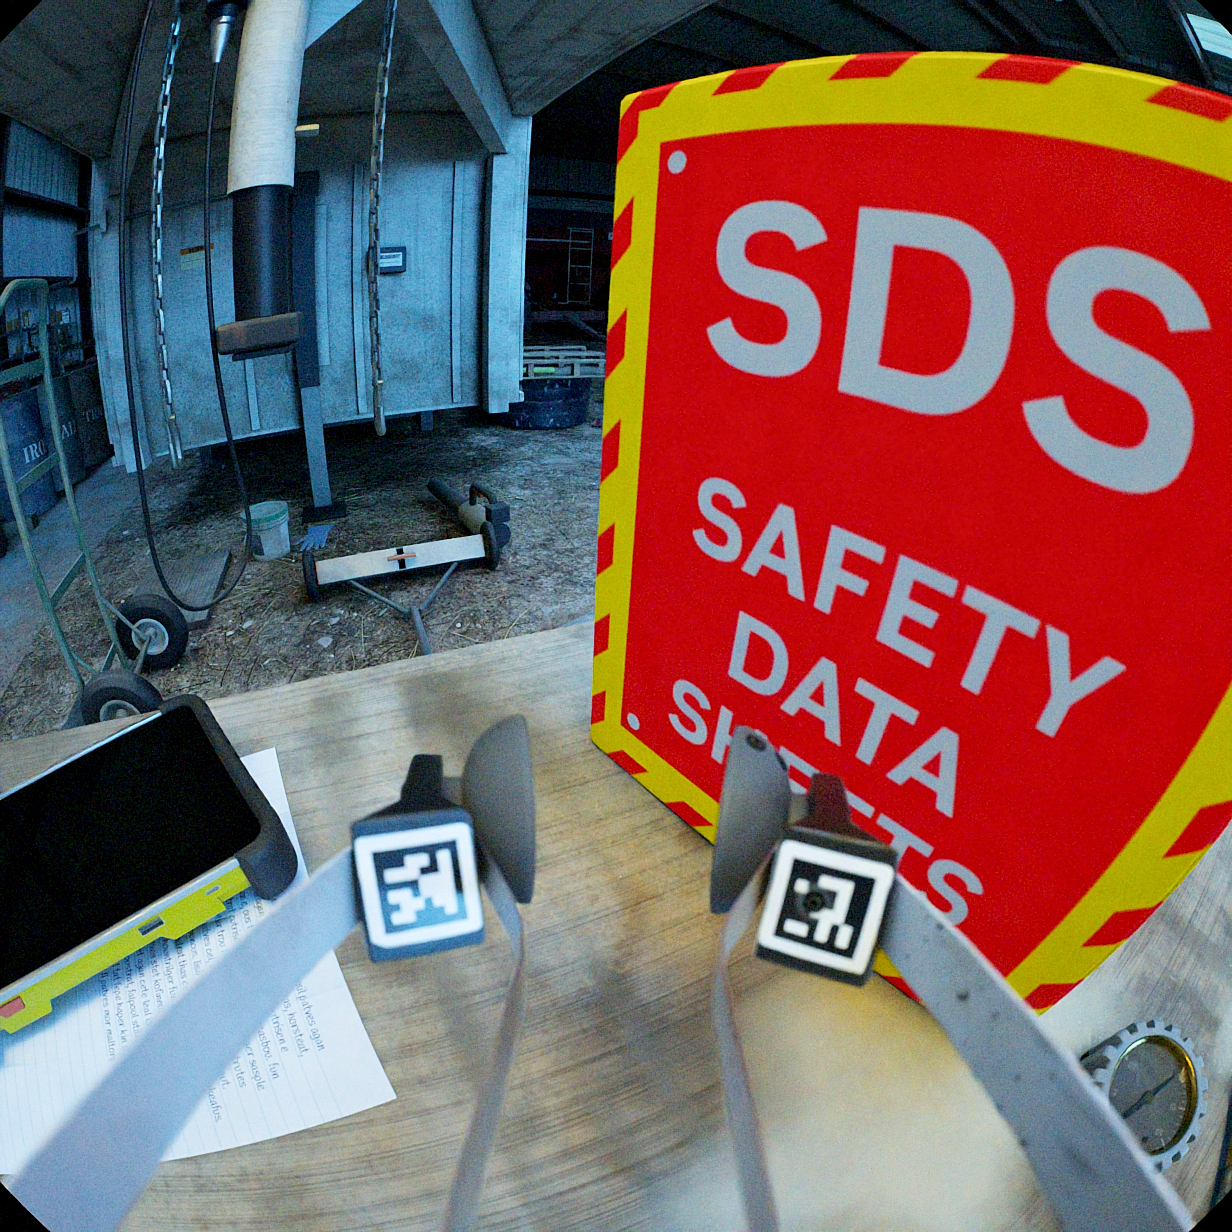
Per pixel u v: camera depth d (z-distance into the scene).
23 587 1.849
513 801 0.101
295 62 0.546
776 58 7.651
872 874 0.077
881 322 0.136
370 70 1.350
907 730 0.168
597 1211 0.122
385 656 1.658
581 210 9.466
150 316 1.813
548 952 0.214
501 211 2.220
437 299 2.420
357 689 0.350
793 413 0.168
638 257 0.192
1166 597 0.097
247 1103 0.133
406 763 0.300
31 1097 0.089
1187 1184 0.069
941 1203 0.110
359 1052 0.163
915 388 0.135
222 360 2.087
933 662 0.155
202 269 1.838
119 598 1.833
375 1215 0.109
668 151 0.164
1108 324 0.090
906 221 0.118
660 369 0.203
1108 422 0.099
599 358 4.177
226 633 1.688
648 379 0.209
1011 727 0.139
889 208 0.120
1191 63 2.553
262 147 0.593
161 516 2.578
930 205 0.112
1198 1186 0.065
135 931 0.157
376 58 1.257
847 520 0.165
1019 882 0.144
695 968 0.210
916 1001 0.188
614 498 0.246
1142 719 0.107
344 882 0.075
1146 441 0.092
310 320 2.115
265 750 0.294
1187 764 0.098
